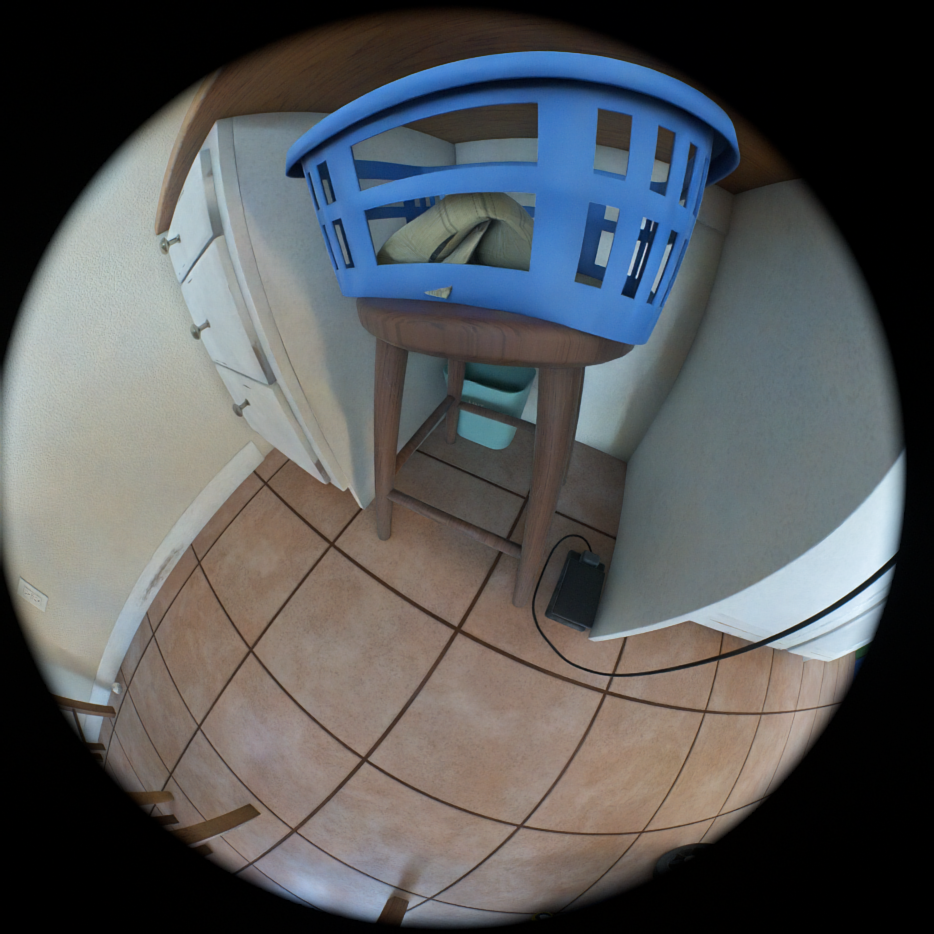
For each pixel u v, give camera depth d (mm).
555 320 132
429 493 597
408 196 103
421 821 150
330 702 310
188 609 375
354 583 465
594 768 195
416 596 450
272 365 275
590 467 625
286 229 176
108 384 190
